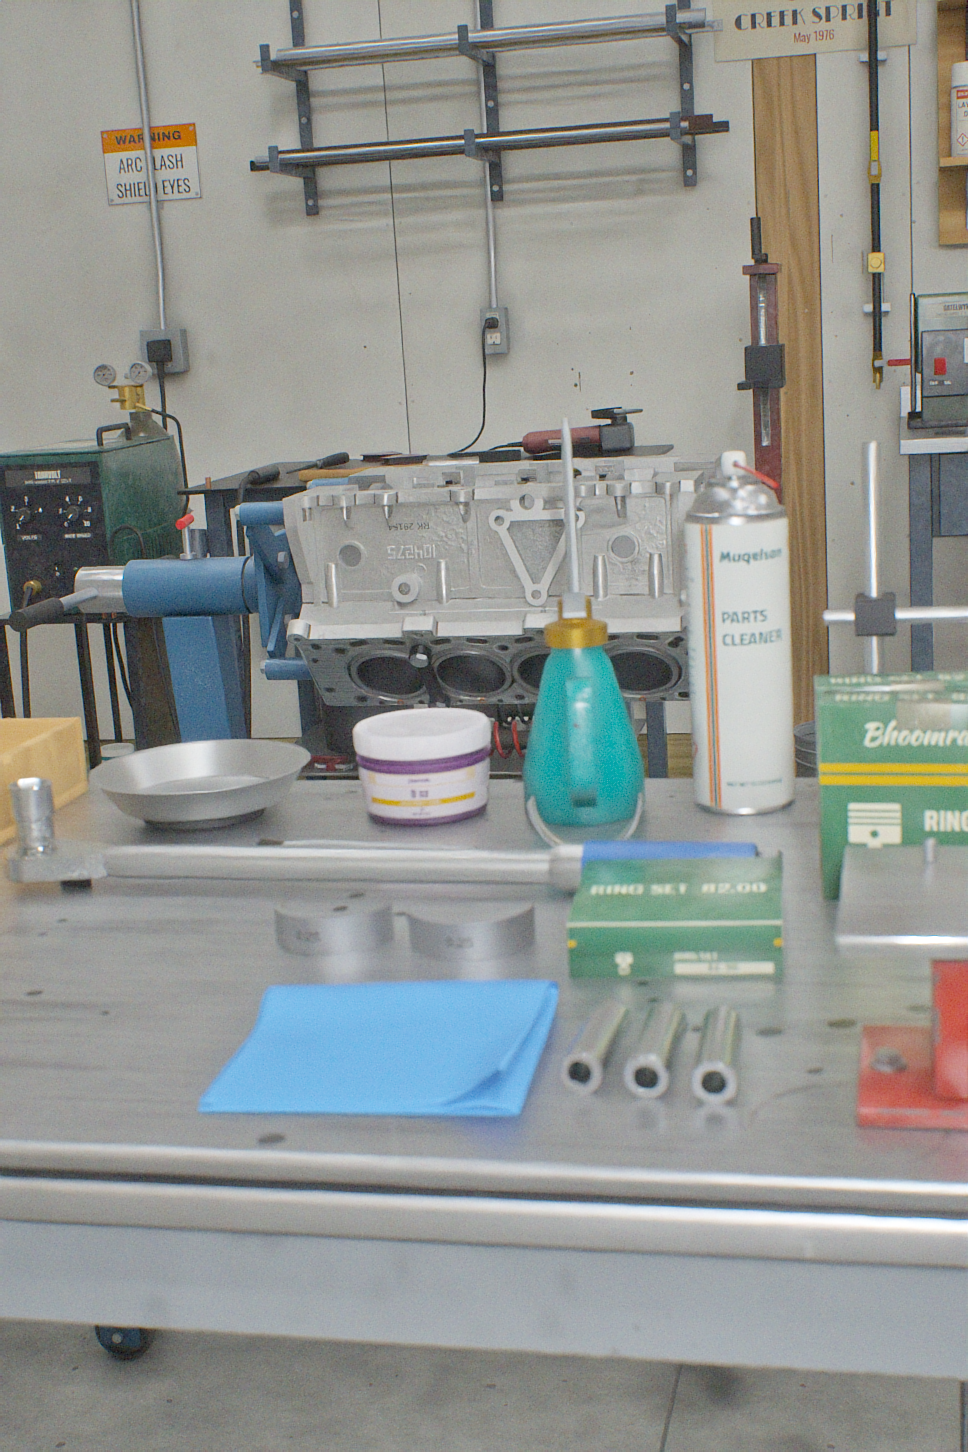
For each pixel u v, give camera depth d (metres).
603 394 4.520
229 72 4.537
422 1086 0.804
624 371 4.497
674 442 4.510
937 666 4.497
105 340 4.760
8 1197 0.797
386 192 4.521
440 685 2.231
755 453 4.317
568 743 1.192
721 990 0.901
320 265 4.597
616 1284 0.776
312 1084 0.815
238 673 4.188
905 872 0.770
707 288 4.411
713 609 1.175
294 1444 2.064
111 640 4.620
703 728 1.200
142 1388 2.191
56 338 4.787
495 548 2.155
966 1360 0.751
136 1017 0.914
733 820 1.189
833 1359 0.763
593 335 4.493
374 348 4.615
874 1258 0.718
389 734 1.218
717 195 4.358
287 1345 2.264
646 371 4.486
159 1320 0.829
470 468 2.438
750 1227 0.726
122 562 4.142
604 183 4.407
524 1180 0.732
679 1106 0.775
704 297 4.417
